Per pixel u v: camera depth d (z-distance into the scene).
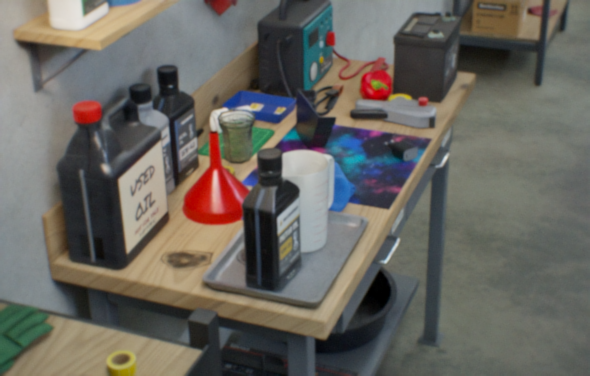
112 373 1.403
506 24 4.774
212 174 1.976
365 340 2.663
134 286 1.802
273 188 1.680
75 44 1.615
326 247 1.878
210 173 1.978
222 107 2.467
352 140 2.298
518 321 3.098
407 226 3.632
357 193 2.069
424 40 2.419
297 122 2.323
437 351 2.972
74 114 1.720
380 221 1.967
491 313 3.138
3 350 1.432
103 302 1.908
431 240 2.847
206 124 2.394
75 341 1.488
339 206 1.990
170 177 2.071
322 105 2.487
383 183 2.106
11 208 1.727
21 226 1.763
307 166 1.881
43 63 1.750
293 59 2.472
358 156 2.224
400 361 2.933
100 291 1.898
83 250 1.829
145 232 1.882
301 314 1.691
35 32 1.636
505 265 3.385
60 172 1.761
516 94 4.709
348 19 3.368
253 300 1.731
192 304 1.768
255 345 2.690
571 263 3.388
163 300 1.790
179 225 1.969
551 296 3.215
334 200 2.014
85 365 1.437
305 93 2.323
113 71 1.977
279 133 2.344
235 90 2.527
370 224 1.957
